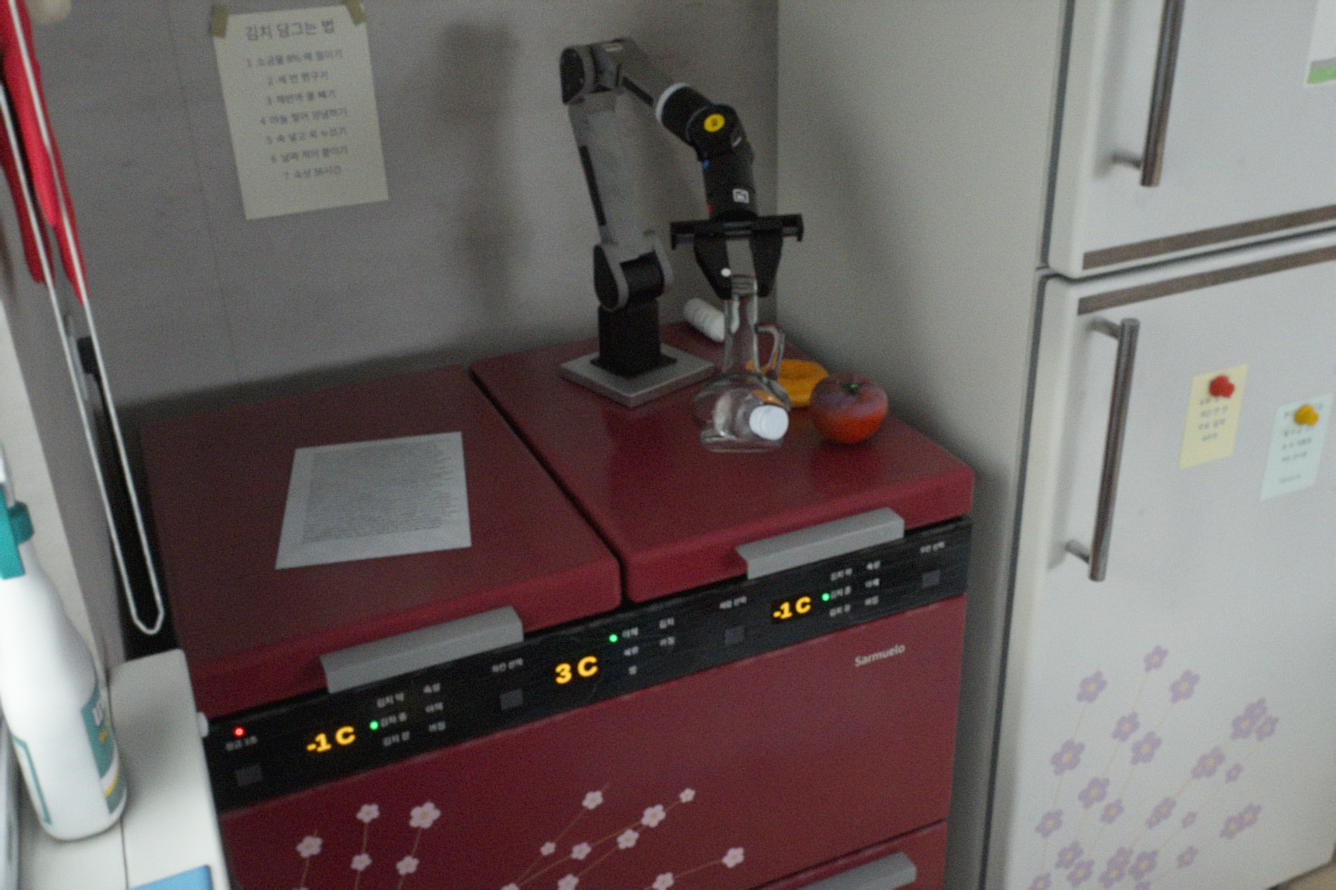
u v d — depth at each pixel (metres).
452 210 1.941
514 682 1.419
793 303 2.120
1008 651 1.764
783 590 1.523
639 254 1.817
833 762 1.674
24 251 0.957
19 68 0.886
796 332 2.132
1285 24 1.463
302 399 1.823
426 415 1.761
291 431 1.731
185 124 1.747
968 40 1.567
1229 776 2.013
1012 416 1.641
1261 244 1.607
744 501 1.518
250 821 1.353
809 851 1.723
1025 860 1.889
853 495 1.523
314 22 1.760
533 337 2.078
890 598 1.598
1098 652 1.769
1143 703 1.854
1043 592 1.677
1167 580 1.767
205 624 1.328
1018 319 1.589
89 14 1.651
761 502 1.514
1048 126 1.469
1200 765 1.970
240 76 1.750
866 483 1.546
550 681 1.438
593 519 1.510
